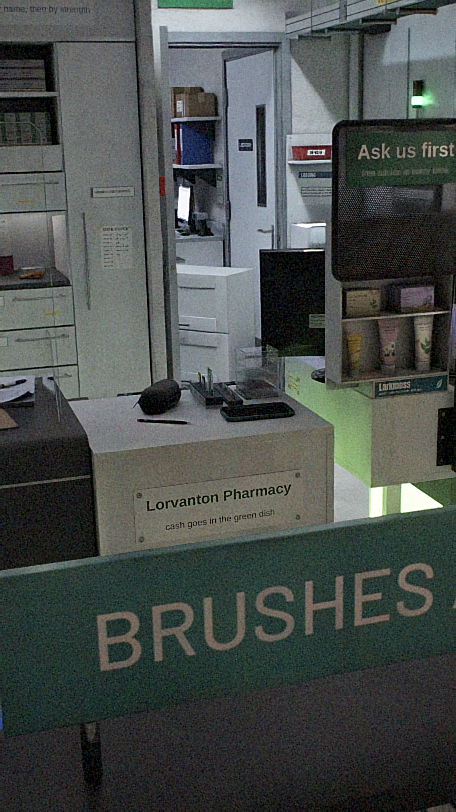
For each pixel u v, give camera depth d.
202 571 0.572
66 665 0.561
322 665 0.614
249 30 5.674
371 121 2.123
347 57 5.885
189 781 0.584
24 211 4.445
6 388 2.505
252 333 6.645
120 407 2.465
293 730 0.632
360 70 5.929
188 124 7.287
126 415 2.392
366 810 0.571
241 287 6.449
